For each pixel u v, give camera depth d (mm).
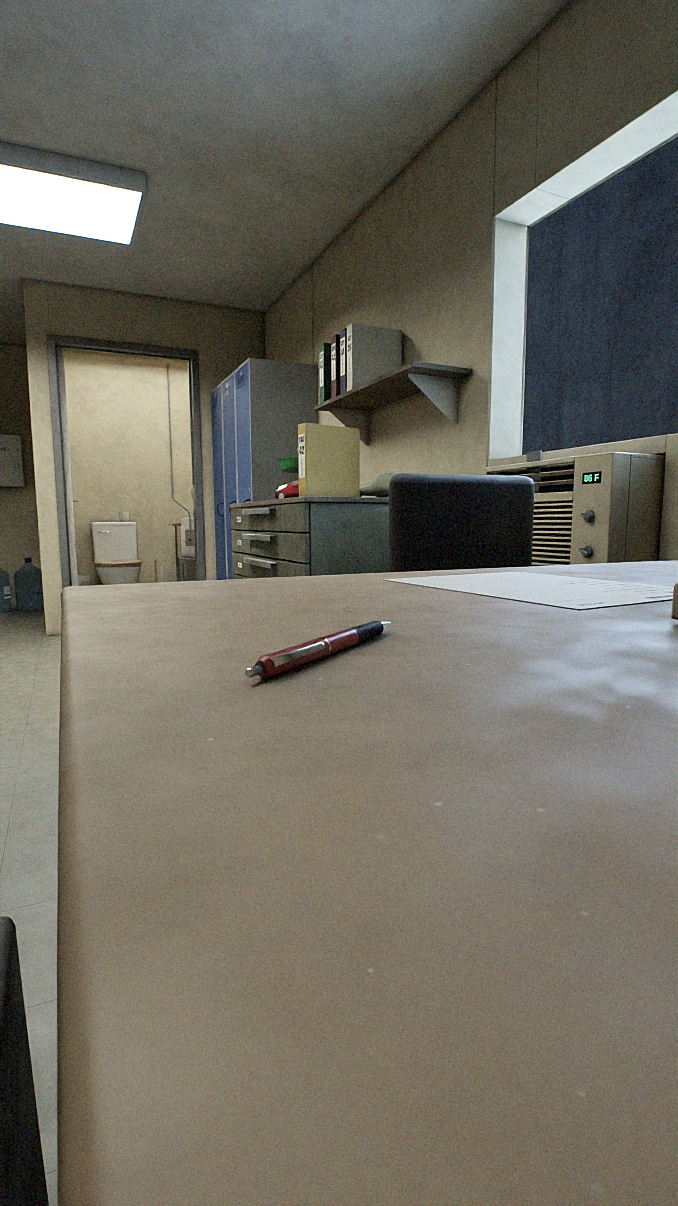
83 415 5702
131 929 99
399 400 2904
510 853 122
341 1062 74
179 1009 82
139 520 6048
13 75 2110
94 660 294
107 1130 65
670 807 141
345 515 2197
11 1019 322
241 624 398
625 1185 59
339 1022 80
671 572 799
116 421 5834
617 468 1581
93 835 129
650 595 538
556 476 1917
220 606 483
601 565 929
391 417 2984
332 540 2188
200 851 123
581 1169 61
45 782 1847
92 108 2299
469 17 1879
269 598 533
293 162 2679
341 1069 73
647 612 446
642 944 95
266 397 3649
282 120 2389
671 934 97
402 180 2749
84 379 5664
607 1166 61
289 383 3699
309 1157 62
